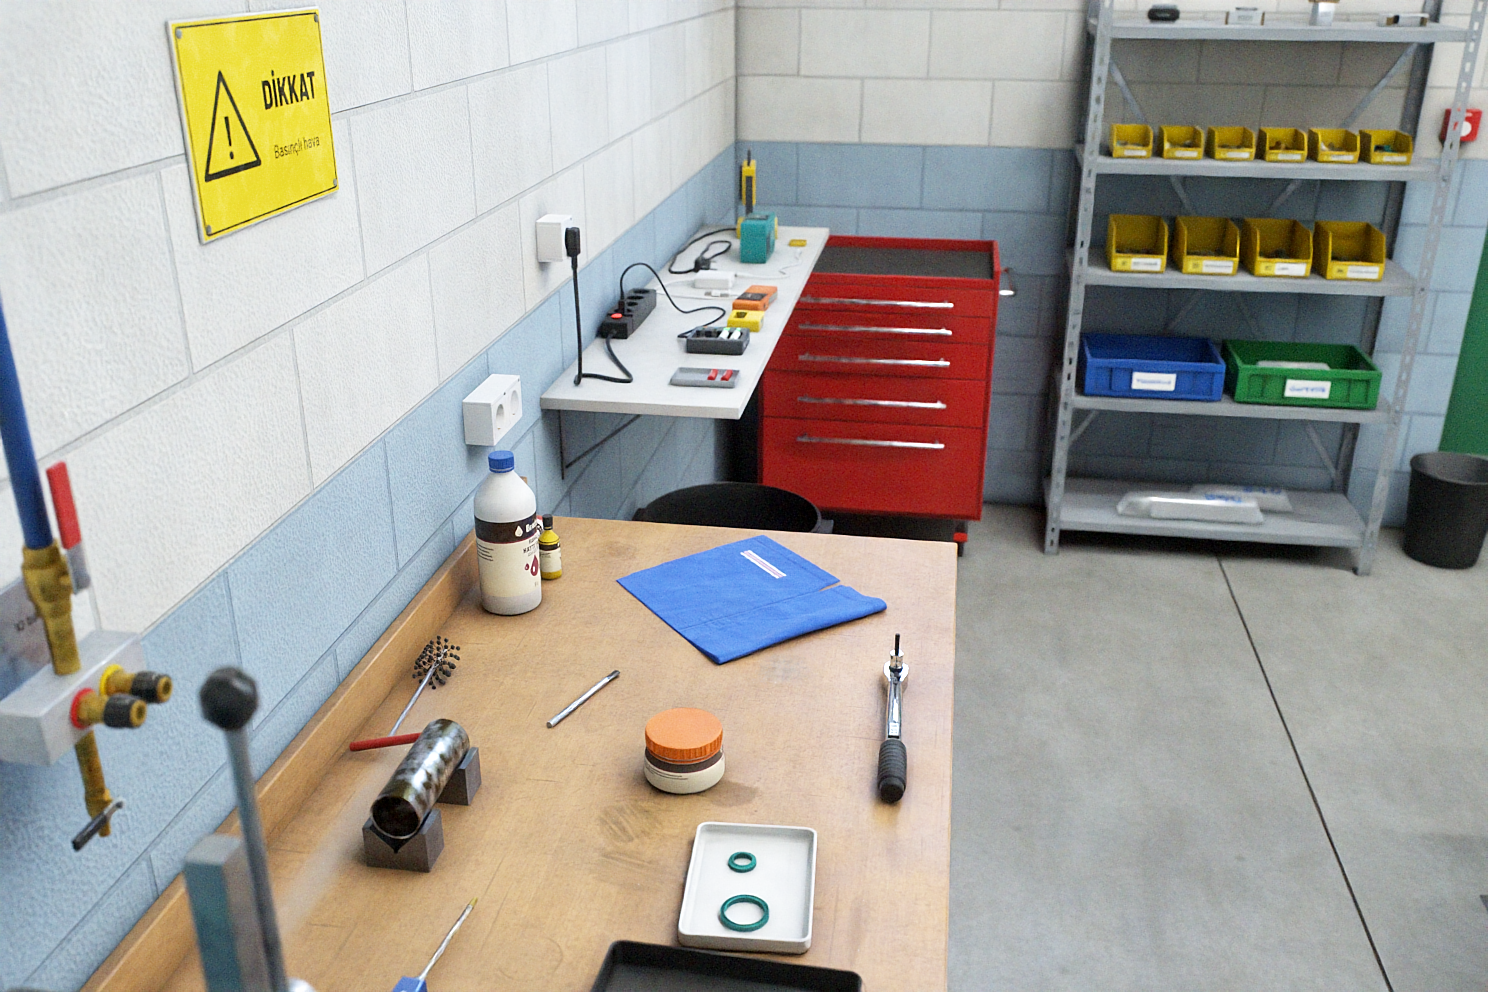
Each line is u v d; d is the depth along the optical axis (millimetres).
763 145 4248
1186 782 3072
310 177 1465
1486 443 4411
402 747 1621
